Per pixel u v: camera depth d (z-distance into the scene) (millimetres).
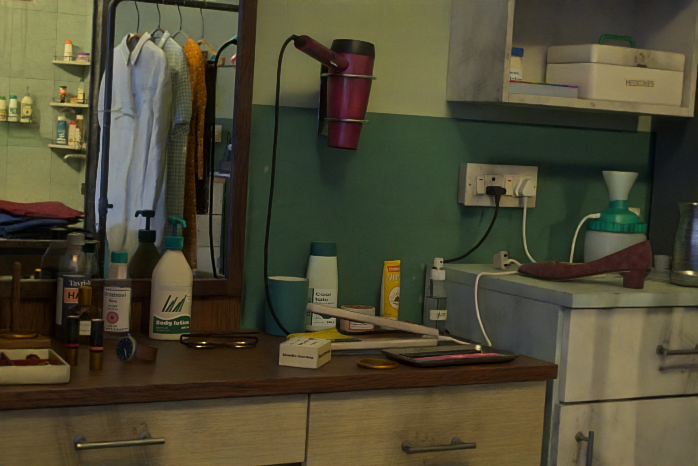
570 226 2793
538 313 2294
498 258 2556
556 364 2214
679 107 2668
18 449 1771
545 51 2705
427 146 2590
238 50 2321
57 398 1776
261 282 2433
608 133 2821
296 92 2432
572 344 2245
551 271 2401
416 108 2568
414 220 2591
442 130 2604
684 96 2693
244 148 2337
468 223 2658
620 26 2800
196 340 2241
